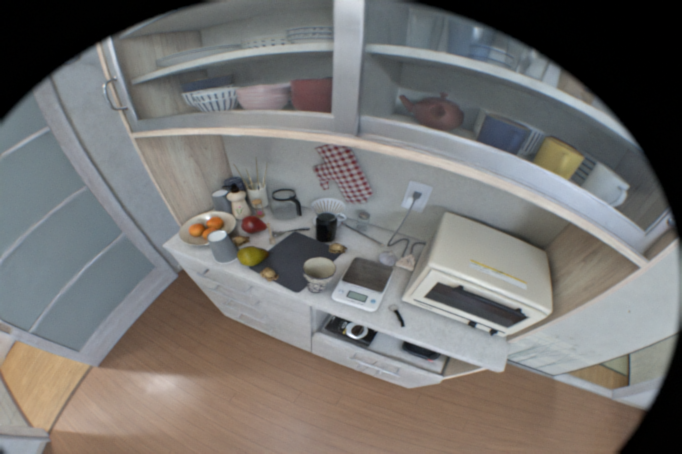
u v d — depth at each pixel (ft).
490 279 1.541
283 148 2.368
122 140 2.857
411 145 0.999
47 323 3.029
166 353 4.754
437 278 1.666
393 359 3.147
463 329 2.073
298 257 2.581
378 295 2.242
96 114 2.107
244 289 2.862
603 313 2.087
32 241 2.339
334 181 2.544
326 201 2.776
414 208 2.378
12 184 1.611
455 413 3.920
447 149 0.937
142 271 4.859
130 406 3.964
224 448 3.611
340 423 3.959
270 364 4.678
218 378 4.478
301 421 3.993
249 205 3.162
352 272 2.360
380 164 2.102
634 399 2.628
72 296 3.427
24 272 2.374
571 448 2.786
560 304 1.389
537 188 0.835
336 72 0.722
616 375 3.662
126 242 4.127
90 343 4.091
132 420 3.776
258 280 2.422
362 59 0.629
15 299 2.318
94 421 3.613
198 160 2.429
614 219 0.658
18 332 2.429
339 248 2.573
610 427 2.726
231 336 5.030
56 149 1.925
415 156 0.985
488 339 1.997
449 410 3.972
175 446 3.543
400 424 3.887
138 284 4.892
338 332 3.242
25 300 2.509
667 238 0.425
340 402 4.210
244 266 2.529
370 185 2.392
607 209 0.653
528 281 1.529
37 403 3.553
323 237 2.603
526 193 0.842
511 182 0.847
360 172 2.191
